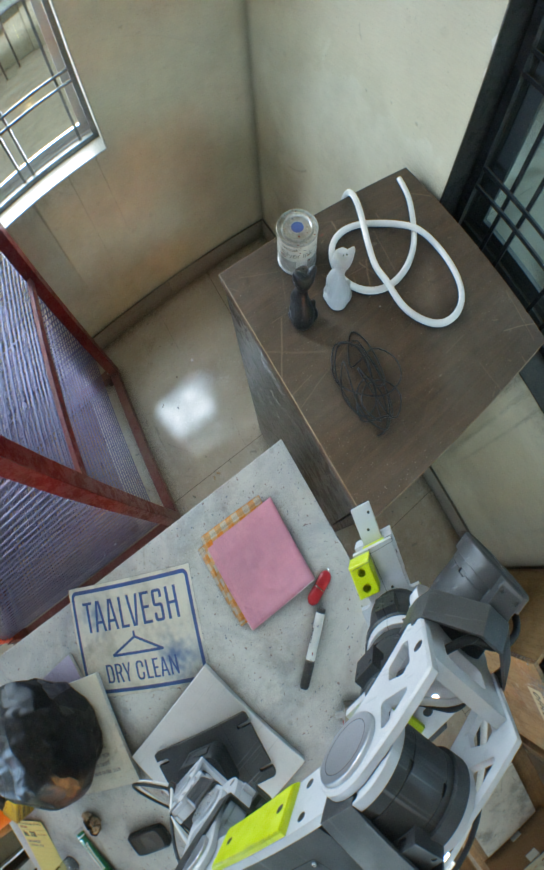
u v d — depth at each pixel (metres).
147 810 0.502
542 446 0.757
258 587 0.625
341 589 0.635
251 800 0.253
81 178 0.987
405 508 1.444
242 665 0.597
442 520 1.427
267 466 0.699
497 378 0.573
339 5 0.593
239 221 1.656
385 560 0.320
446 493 1.359
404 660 0.195
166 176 1.216
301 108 0.961
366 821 0.114
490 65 0.418
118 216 1.206
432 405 0.560
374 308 0.609
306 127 0.999
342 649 0.604
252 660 0.600
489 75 0.439
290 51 0.833
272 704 0.577
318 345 0.590
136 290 1.555
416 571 1.373
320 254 0.641
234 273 0.631
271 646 0.607
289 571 0.630
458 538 1.404
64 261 1.173
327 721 0.566
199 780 0.365
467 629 0.169
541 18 0.333
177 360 1.633
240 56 0.994
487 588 0.187
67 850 0.445
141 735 0.552
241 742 0.533
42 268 1.120
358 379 0.573
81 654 0.591
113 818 0.489
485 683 0.168
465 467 1.150
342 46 0.673
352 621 0.618
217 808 0.225
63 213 1.031
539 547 0.915
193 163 1.247
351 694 0.580
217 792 0.258
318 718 0.568
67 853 0.442
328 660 0.599
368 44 0.609
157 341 1.662
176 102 1.004
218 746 0.515
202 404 1.574
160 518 1.181
